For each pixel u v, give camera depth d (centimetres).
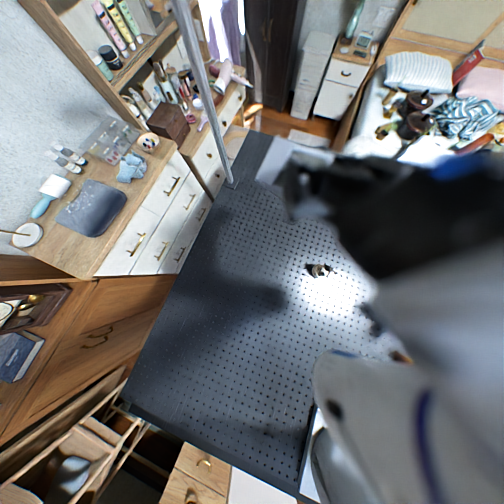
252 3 110.0
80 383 70.3
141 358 38.2
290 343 38.7
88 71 48.6
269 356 38.0
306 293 41.7
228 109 87.8
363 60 115.8
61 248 48.7
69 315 54.7
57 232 50.1
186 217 88.0
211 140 83.6
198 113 77.7
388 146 81.3
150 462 92.7
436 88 103.2
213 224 47.2
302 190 8.5
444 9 93.4
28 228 49.9
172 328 39.9
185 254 103.6
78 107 52.9
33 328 53.7
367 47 117.3
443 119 95.9
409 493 5.8
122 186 54.3
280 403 35.6
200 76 22.0
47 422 70.7
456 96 109.3
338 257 44.2
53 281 47.1
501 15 88.5
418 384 7.7
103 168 56.4
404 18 101.1
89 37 48.7
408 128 92.6
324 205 8.4
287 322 39.9
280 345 38.6
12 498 48.4
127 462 91.3
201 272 43.5
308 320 40.0
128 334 90.1
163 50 70.3
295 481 32.1
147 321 104.3
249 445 33.7
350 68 122.7
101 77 48.9
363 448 8.2
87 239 49.4
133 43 56.3
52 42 43.4
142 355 38.6
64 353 57.4
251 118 175.4
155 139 59.1
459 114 88.9
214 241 45.8
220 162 102.6
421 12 97.0
